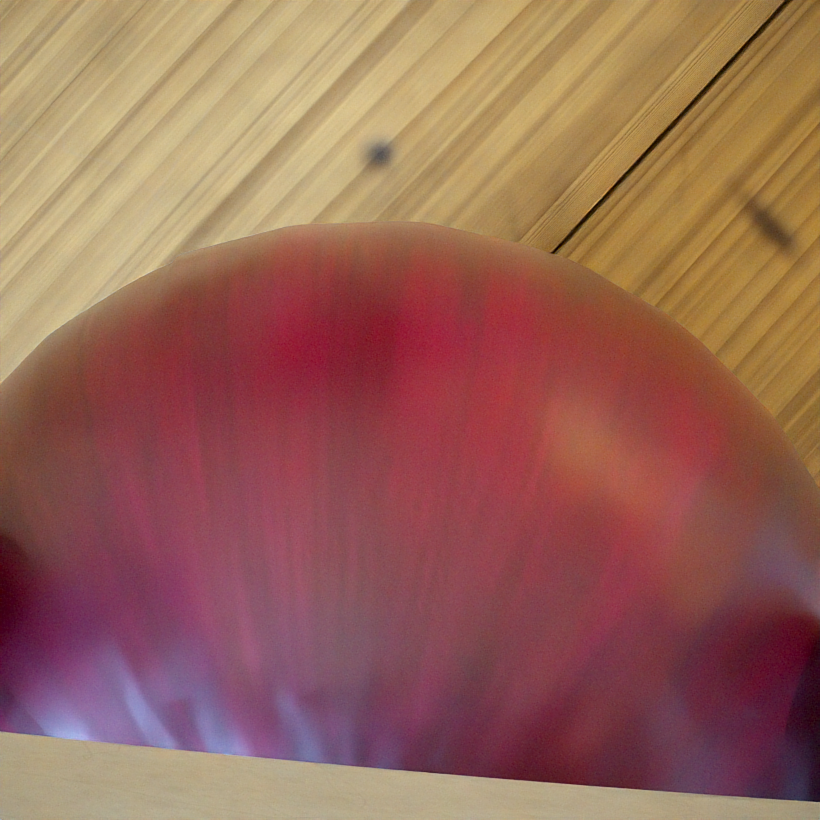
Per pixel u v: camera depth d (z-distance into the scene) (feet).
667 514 0.391
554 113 0.590
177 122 0.593
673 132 0.589
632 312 0.430
